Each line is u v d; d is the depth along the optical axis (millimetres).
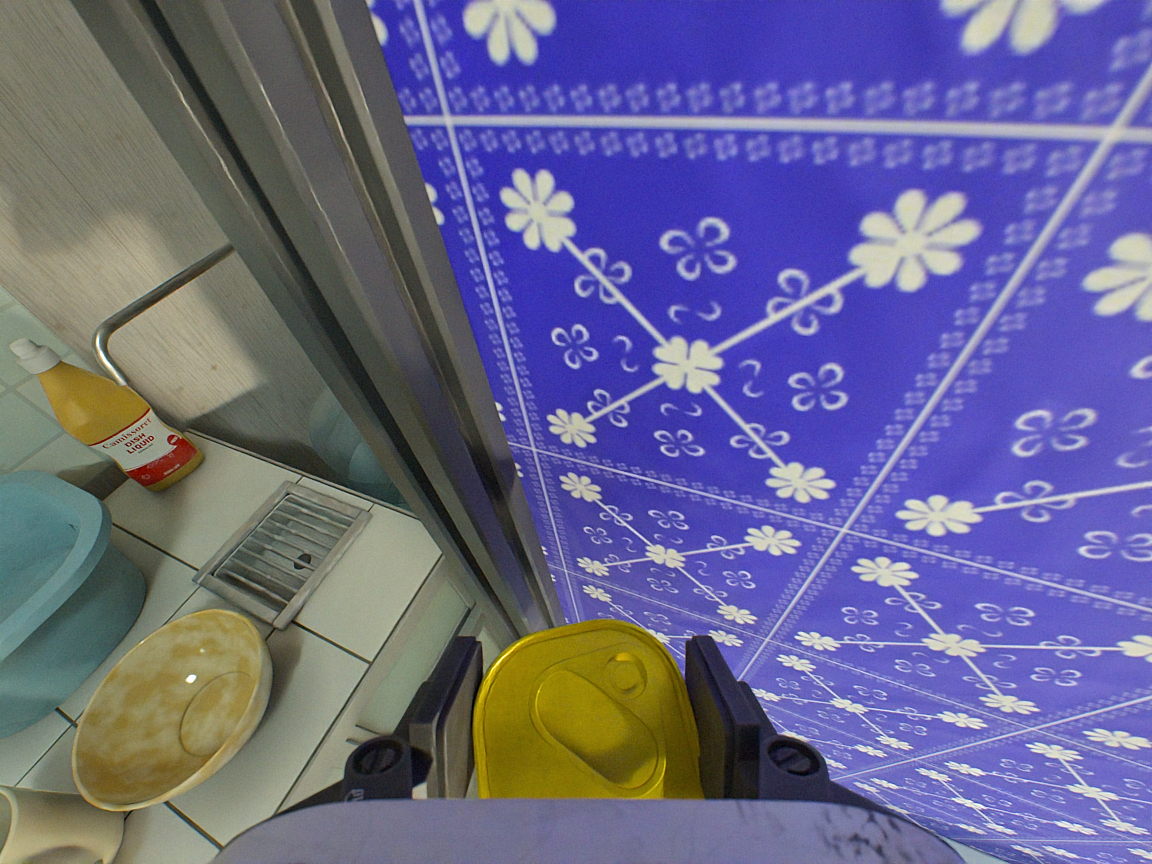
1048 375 79
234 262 714
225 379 746
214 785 389
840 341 89
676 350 106
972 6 52
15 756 417
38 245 517
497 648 752
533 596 248
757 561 160
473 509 150
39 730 430
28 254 512
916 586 136
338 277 86
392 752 91
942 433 95
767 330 93
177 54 69
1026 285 71
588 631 132
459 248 108
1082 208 62
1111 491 90
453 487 138
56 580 397
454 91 82
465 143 88
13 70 468
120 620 473
